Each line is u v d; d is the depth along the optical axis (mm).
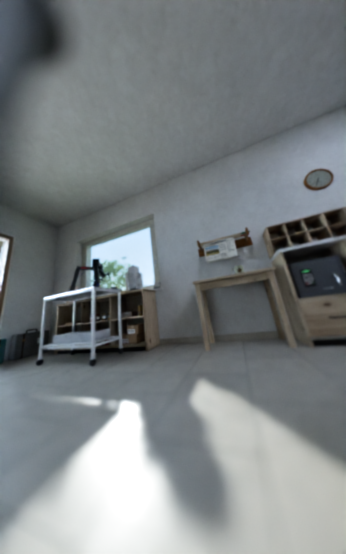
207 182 2543
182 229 2535
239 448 502
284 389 791
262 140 2343
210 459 478
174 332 2238
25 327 2840
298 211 1973
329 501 349
